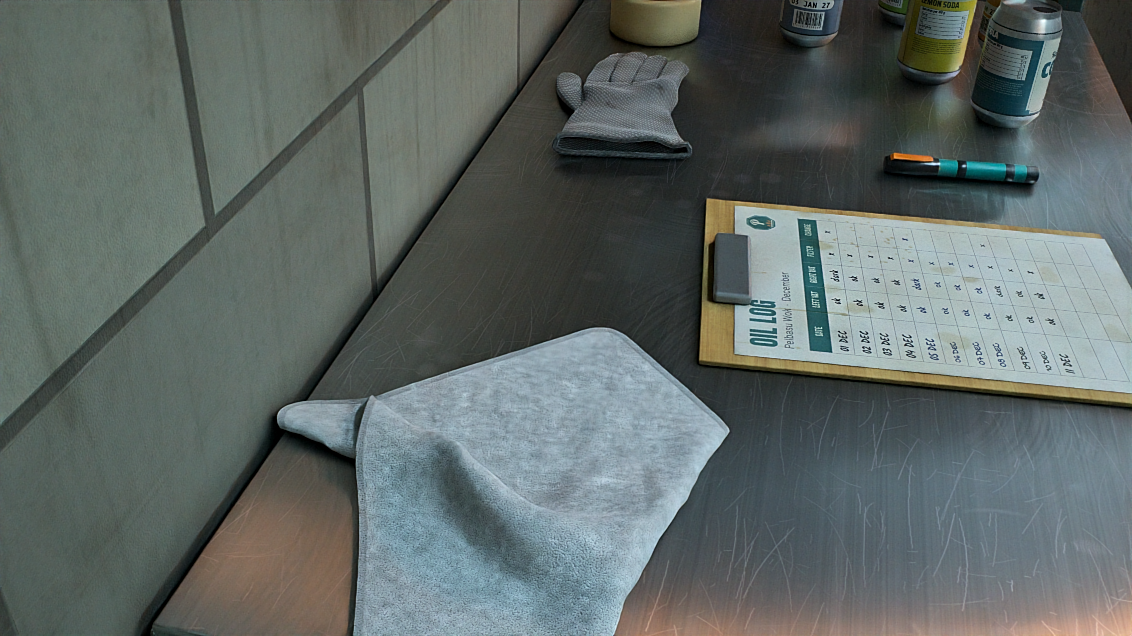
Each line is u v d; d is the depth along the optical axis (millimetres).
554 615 555
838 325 777
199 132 542
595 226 890
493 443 665
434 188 923
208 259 570
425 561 585
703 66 1183
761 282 820
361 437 647
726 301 793
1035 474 661
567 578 562
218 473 618
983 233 893
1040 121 1095
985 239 885
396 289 804
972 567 597
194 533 601
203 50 533
